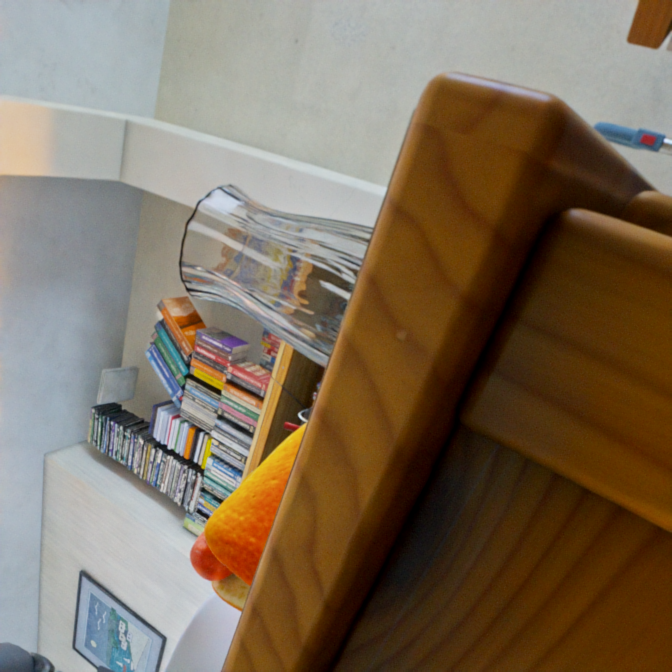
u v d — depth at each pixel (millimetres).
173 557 2545
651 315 64
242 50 1960
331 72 1814
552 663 95
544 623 93
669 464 69
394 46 1675
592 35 1385
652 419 68
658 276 62
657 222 83
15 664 664
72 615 3315
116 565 2844
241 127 2076
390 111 1756
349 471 85
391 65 1701
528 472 86
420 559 103
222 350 2155
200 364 2245
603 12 1352
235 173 1804
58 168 1895
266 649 112
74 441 2994
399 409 77
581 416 73
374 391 78
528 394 76
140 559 2702
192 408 2359
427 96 61
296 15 1806
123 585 2872
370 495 85
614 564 83
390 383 76
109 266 2542
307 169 1723
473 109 59
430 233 66
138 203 2469
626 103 1400
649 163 1420
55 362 2612
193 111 2167
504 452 87
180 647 264
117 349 2866
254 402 2143
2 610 3294
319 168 1889
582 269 67
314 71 1844
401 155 66
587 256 66
